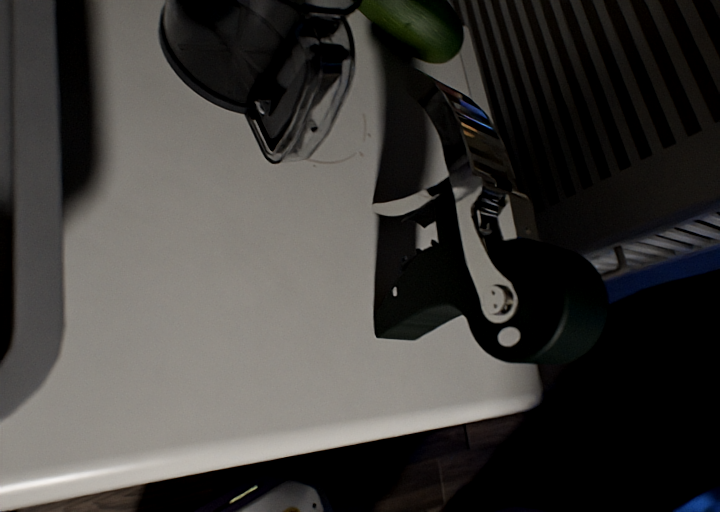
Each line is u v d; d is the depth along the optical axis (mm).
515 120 636
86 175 193
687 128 447
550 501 1499
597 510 1248
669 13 470
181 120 229
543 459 1550
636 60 496
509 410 302
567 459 1624
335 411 222
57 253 126
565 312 151
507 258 176
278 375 212
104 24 223
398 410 244
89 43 215
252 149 248
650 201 473
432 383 265
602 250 553
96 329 176
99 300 180
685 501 1273
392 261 280
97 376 170
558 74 583
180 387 186
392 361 253
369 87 327
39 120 135
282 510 766
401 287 236
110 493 837
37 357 115
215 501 834
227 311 208
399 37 346
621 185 501
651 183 474
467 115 256
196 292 203
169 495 889
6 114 179
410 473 1223
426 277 219
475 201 193
